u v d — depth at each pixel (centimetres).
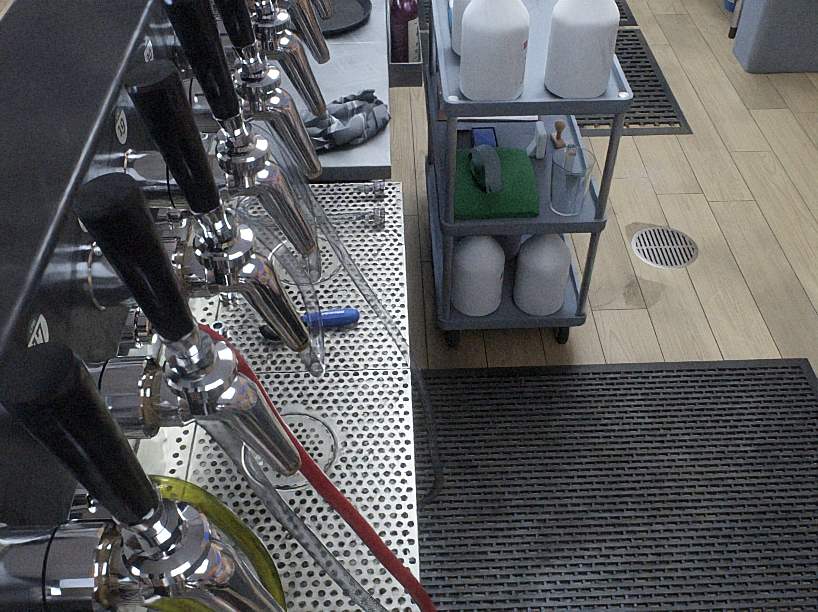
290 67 61.0
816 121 341.0
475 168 228.3
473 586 195.9
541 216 217.8
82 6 54.6
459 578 196.4
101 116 45.1
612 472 217.4
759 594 193.1
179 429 128.2
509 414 231.3
